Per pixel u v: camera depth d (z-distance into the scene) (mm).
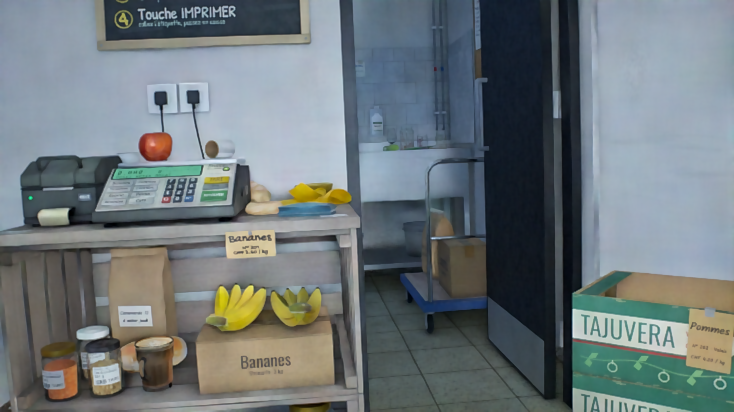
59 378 1272
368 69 4260
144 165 1374
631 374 1324
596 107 1875
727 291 1439
